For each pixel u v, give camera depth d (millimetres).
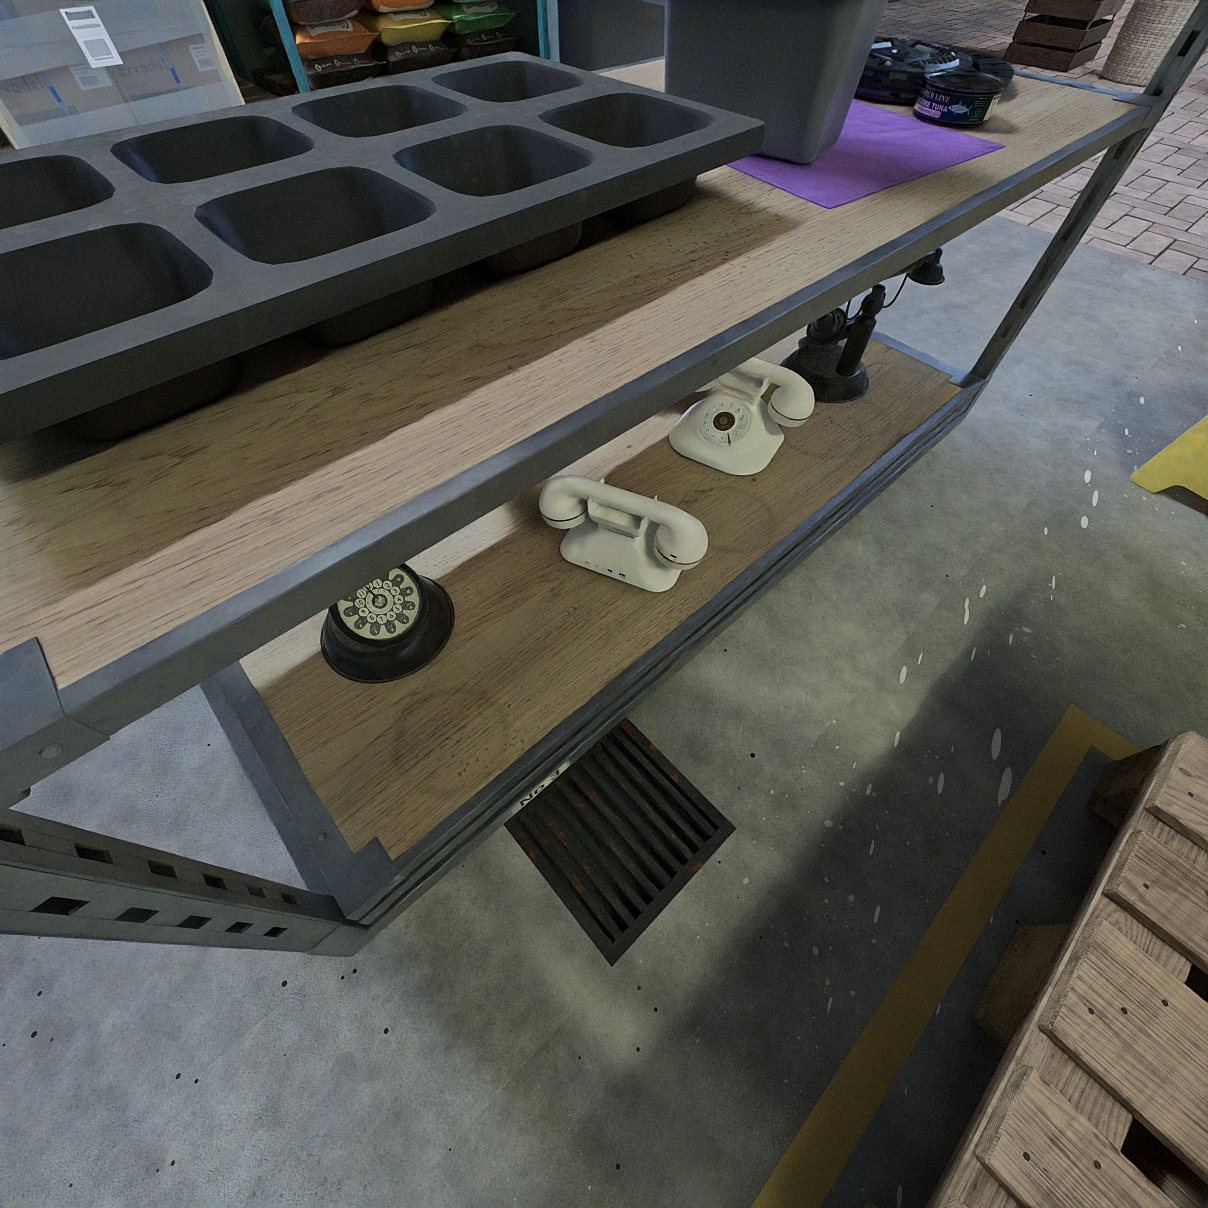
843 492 817
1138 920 620
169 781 817
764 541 760
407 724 600
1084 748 861
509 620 680
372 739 590
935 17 4311
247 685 624
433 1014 660
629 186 363
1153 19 2981
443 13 2597
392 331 346
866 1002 671
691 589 711
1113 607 1020
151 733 860
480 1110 611
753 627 986
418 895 587
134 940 302
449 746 586
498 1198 572
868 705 900
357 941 545
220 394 301
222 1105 611
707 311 364
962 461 1254
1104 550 1102
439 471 271
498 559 736
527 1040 647
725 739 864
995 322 1613
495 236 317
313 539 244
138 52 1953
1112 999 560
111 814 789
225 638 220
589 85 477
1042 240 1945
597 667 643
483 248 316
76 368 224
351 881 509
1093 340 1561
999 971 678
